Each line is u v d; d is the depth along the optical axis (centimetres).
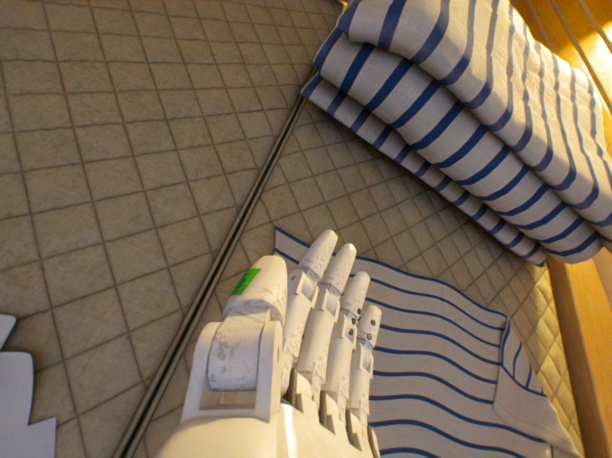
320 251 13.4
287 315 10.8
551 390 45.9
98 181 27.7
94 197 27.2
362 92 35.6
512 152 37.3
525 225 42.8
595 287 67.3
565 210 40.7
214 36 41.6
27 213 24.5
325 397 10.2
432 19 29.1
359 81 34.8
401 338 35.9
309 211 37.5
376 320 15.5
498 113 33.8
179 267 28.2
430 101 34.5
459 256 47.9
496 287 49.4
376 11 29.8
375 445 11.5
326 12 57.6
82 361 22.6
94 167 28.0
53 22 31.6
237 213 34.0
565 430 41.1
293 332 10.3
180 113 34.6
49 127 27.7
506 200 40.1
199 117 35.6
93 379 22.4
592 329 59.8
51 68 29.8
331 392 11.4
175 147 32.7
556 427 41.0
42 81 28.7
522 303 51.0
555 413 41.6
